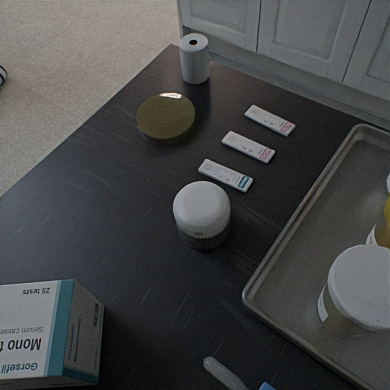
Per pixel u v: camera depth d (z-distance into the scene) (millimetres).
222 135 496
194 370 347
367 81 1468
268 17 1530
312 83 1720
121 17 2215
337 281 283
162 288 391
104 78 1942
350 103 1671
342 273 285
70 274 410
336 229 404
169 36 2077
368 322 265
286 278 381
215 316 371
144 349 361
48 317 296
